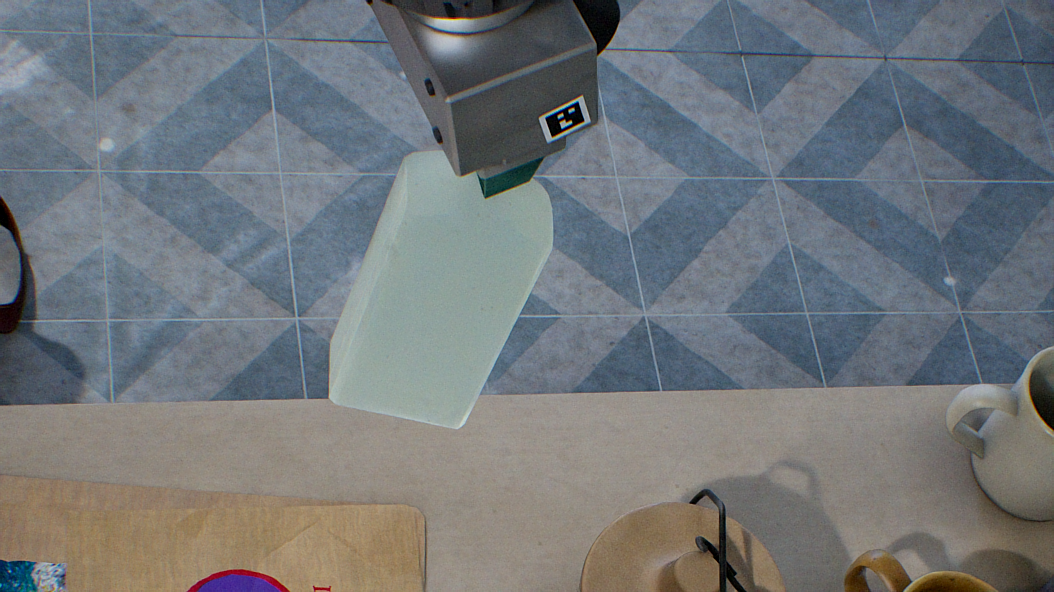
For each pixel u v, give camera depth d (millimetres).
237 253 2249
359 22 2462
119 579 1083
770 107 2559
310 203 2308
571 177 2422
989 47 2713
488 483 1172
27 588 1069
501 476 1177
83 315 2161
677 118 2511
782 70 2597
